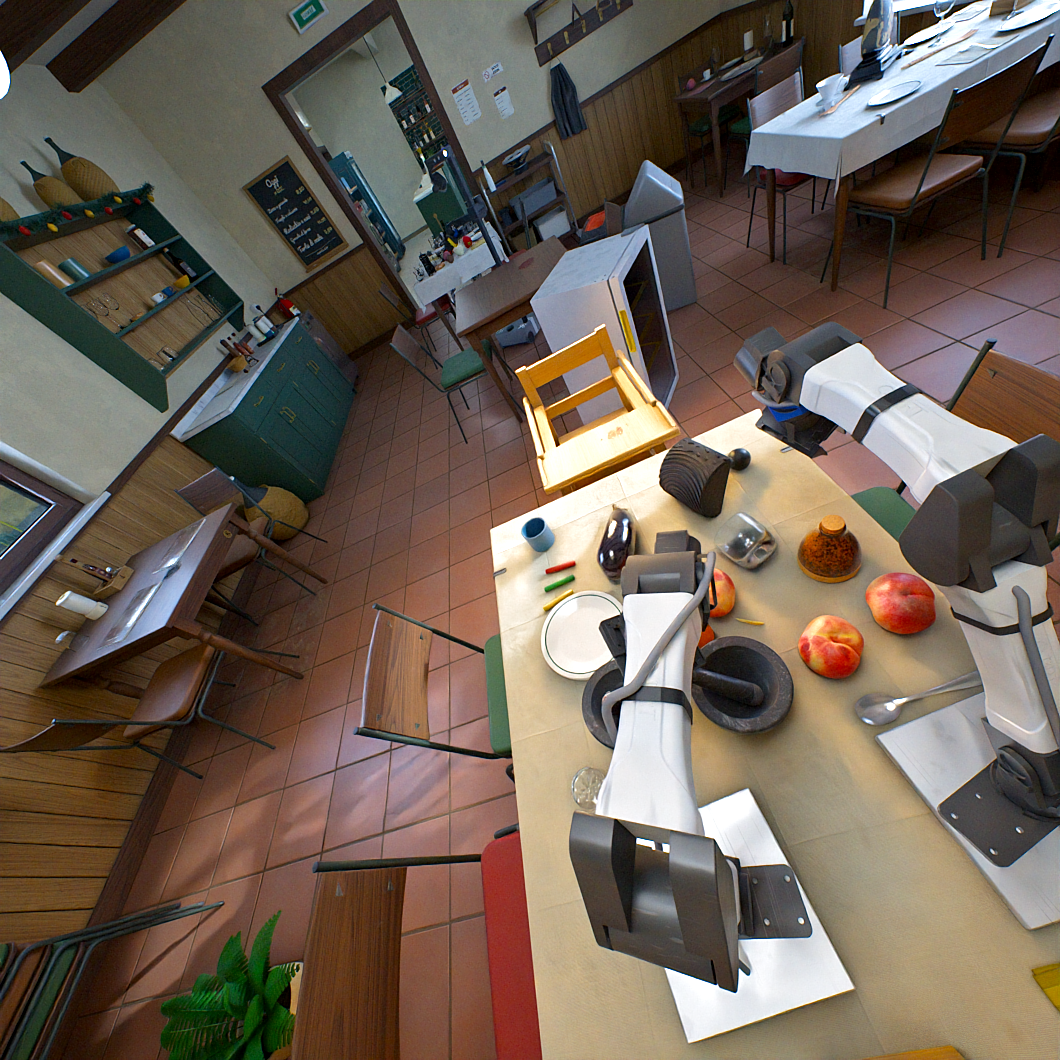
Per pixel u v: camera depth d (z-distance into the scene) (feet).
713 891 0.746
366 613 7.915
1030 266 6.390
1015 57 5.807
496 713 3.905
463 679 6.106
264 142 13.747
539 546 3.519
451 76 13.411
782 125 7.470
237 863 5.812
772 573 2.653
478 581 7.196
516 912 2.926
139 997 5.232
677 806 0.851
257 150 13.849
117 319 9.801
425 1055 3.806
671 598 1.206
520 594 3.406
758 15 12.003
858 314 7.308
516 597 3.404
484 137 14.548
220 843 6.127
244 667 8.472
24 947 4.179
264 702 7.589
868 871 1.732
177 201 13.375
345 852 5.270
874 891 1.693
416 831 5.062
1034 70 5.130
